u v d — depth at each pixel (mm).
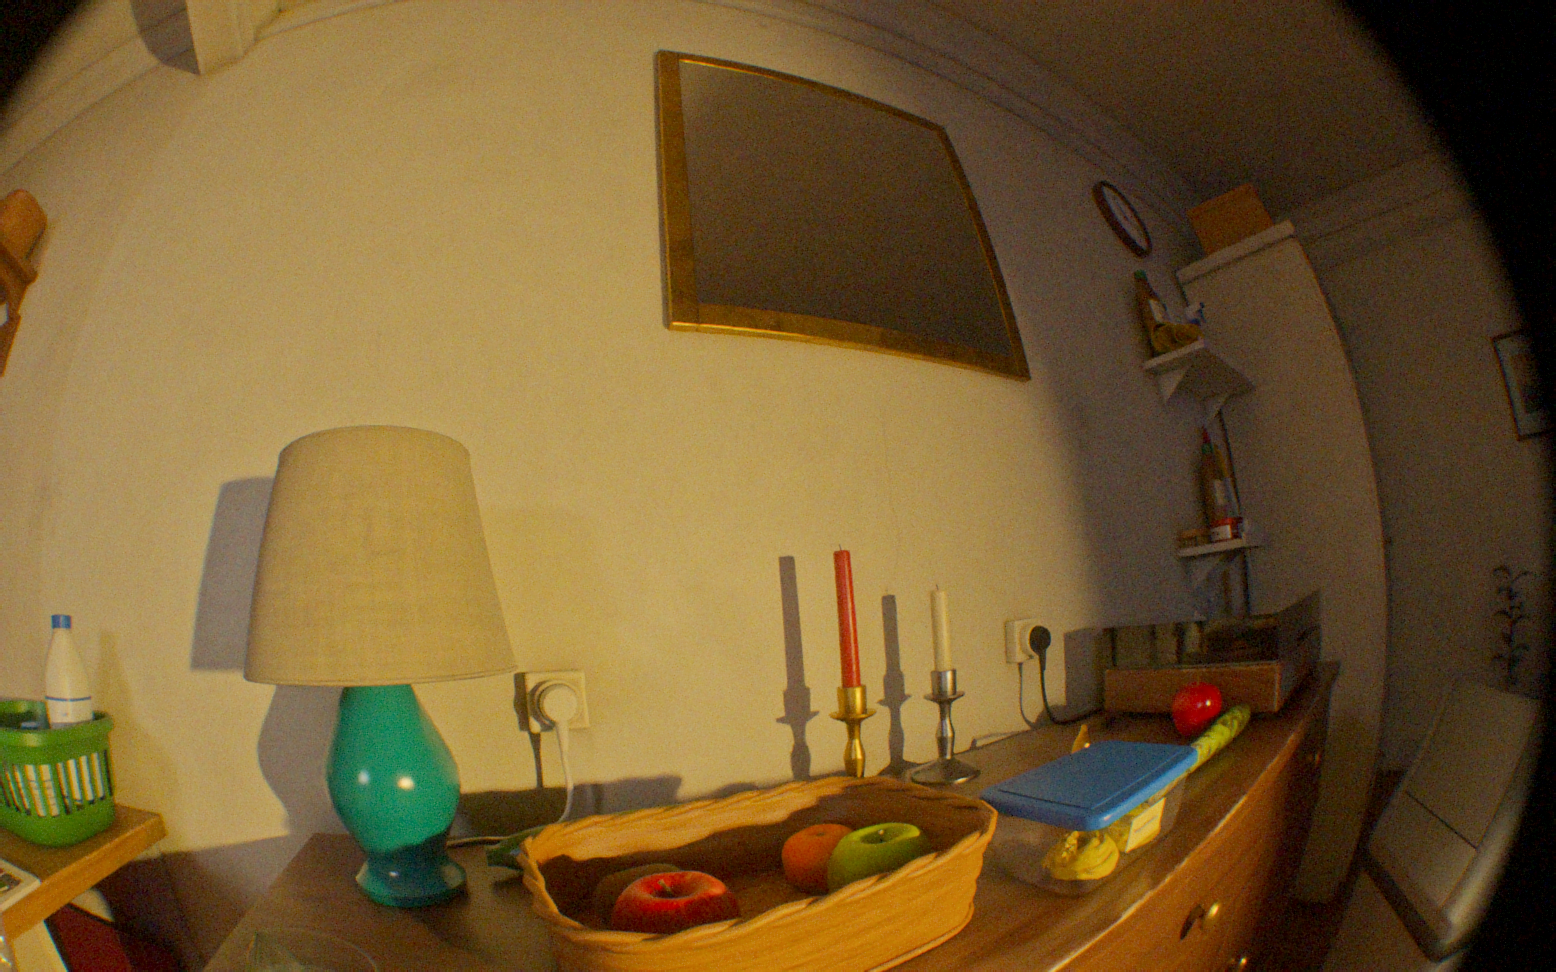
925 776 670
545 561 651
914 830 352
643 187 737
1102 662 931
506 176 674
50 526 387
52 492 390
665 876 320
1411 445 880
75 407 411
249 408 543
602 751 648
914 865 285
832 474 775
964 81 1062
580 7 745
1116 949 283
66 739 261
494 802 602
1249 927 430
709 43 821
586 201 708
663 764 668
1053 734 771
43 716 328
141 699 449
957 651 814
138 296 460
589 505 673
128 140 382
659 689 676
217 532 519
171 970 322
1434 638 755
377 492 365
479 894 418
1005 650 846
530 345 668
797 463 761
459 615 391
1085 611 923
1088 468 967
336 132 587
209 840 461
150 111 395
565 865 395
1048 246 1039
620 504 684
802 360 781
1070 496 937
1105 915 267
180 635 487
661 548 694
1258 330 1050
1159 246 1333
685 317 715
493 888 434
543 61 709
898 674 777
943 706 687
